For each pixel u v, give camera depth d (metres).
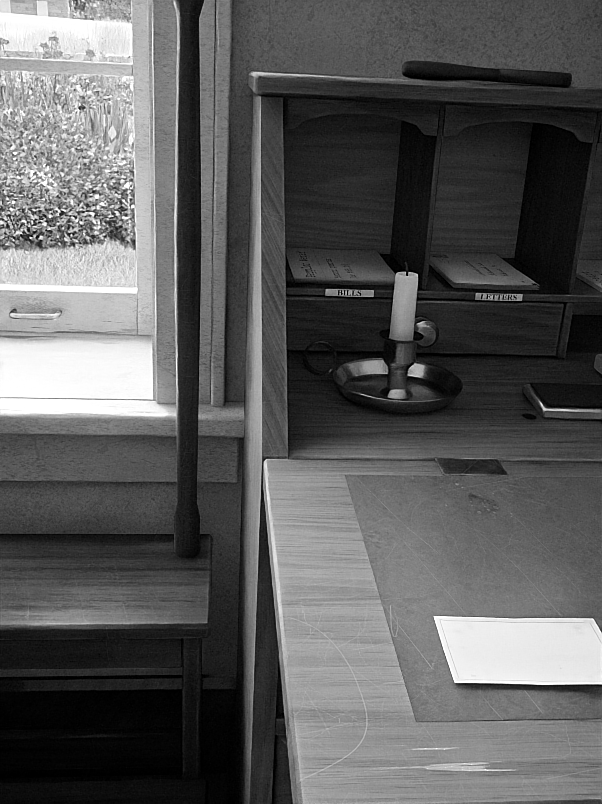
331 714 0.413
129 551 1.107
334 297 0.902
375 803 0.365
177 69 0.902
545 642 0.471
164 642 1.000
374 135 1.026
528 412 0.788
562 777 0.383
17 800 1.020
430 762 0.387
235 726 1.317
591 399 0.790
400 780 0.377
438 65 0.889
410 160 0.970
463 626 0.480
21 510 1.207
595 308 1.126
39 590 1.017
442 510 0.606
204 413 1.124
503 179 1.057
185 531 1.086
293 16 1.007
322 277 0.913
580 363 0.932
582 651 0.465
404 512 0.601
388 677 0.439
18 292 1.383
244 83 1.029
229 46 0.988
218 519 1.236
